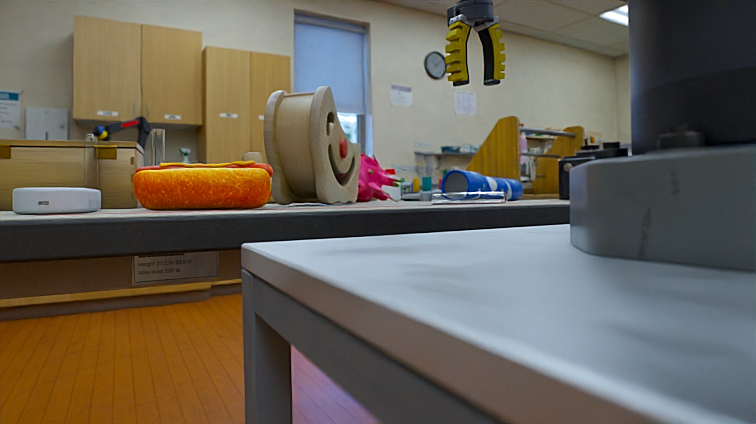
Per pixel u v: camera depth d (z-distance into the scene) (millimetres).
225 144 3430
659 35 203
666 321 96
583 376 70
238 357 2091
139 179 456
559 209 529
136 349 2202
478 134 5253
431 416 107
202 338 2383
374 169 857
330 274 168
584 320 99
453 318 104
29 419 1474
